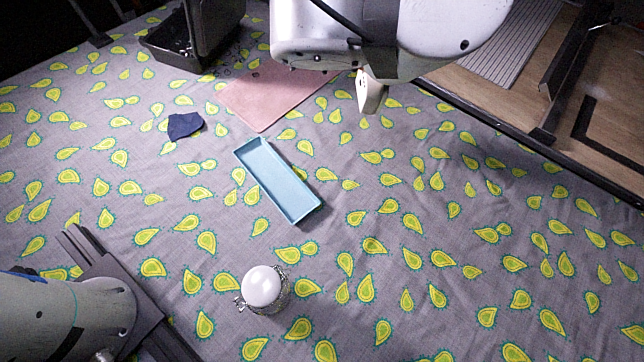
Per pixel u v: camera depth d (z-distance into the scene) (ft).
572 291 1.906
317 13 0.664
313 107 2.610
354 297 1.801
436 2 0.596
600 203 2.280
